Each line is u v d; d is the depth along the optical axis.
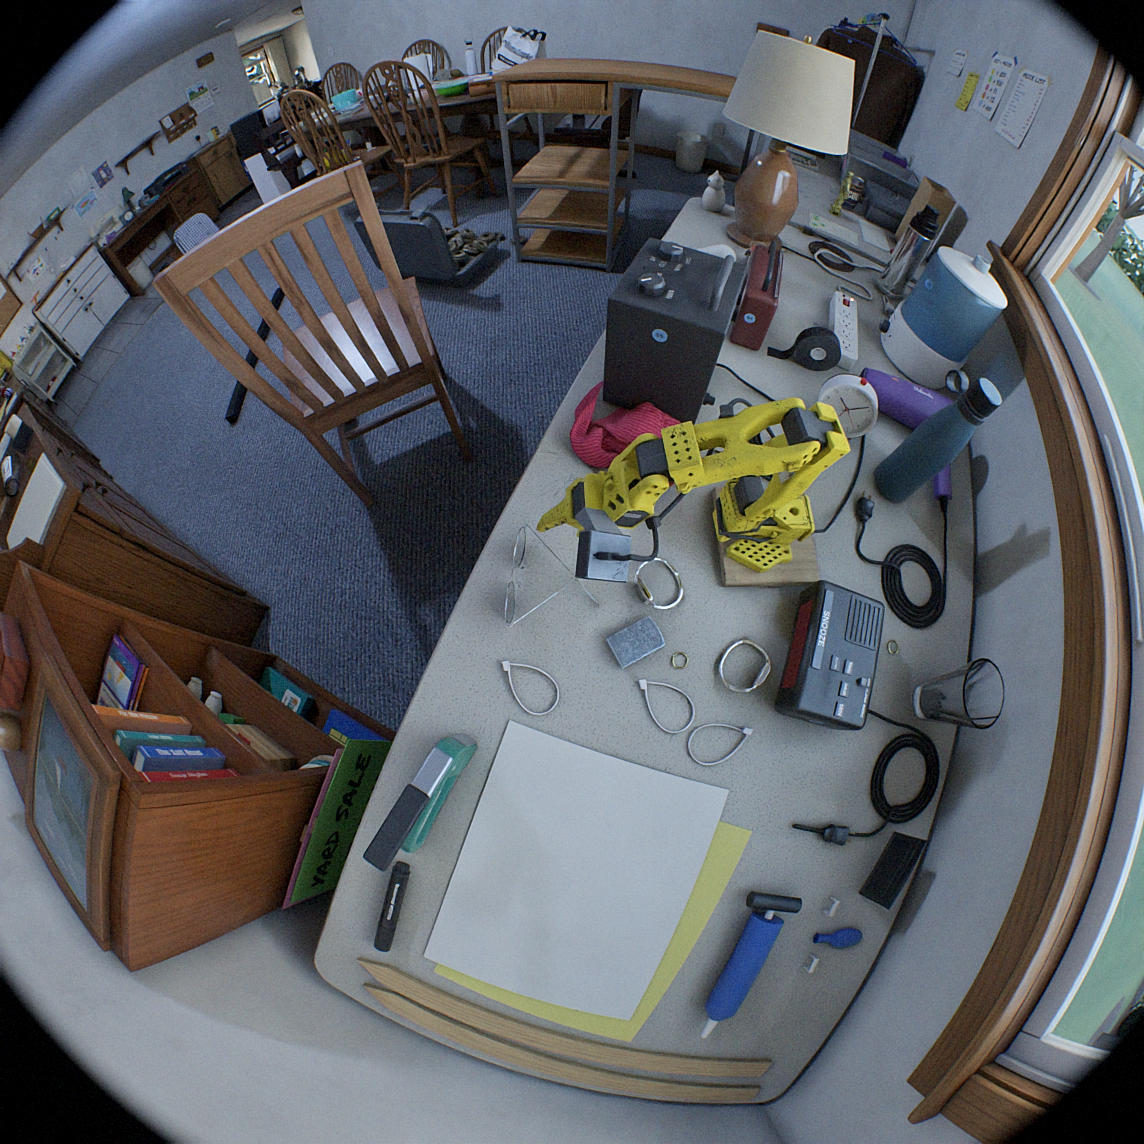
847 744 0.481
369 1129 0.129
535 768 0.475
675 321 0.457
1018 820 0.295
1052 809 0.244
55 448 0.734
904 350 0.668
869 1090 0.169
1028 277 0.502
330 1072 0.201
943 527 0.590
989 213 0.567
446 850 0.438
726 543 0.558
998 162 0.464
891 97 0.941
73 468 0.759
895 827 0.434
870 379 0.622
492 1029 0.335
